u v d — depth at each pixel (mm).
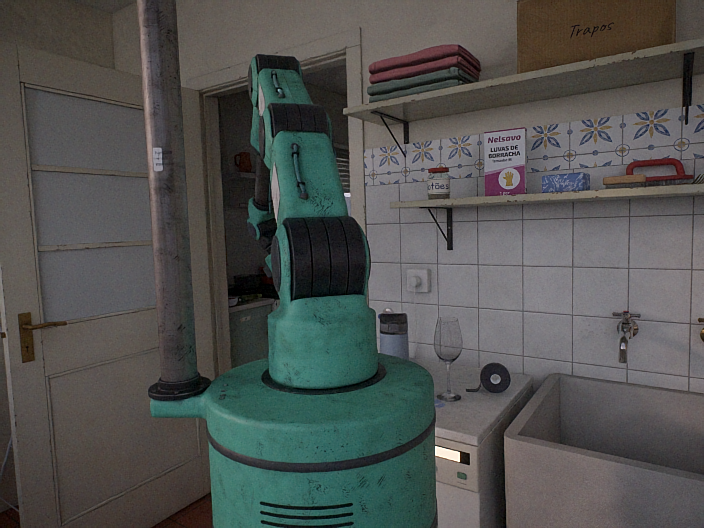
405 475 613
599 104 1409
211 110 2460
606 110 1400
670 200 1321
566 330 1501
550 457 1033
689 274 1311
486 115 1597
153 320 2160
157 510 2196
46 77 1776
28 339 1740
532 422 1213
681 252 1317
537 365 1560
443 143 1675
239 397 663
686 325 1325
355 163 1889
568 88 1366
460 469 1145
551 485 1038
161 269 680
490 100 1476
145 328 2129
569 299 1489
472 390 1416
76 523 1897
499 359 1630
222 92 2356
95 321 1944
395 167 1789
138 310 2101
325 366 674
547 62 1259
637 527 951
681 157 1297
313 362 674
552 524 1045
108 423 2004
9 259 1689
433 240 1730
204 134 2427
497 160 1445
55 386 1829
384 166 1815
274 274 725
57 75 1808
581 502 1006
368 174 1857
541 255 1525
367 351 708
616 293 1415
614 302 1420
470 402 1327
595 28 1193
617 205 1394
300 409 613
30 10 2406
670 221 1325
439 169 1496
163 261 678
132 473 2098
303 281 677
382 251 1854
